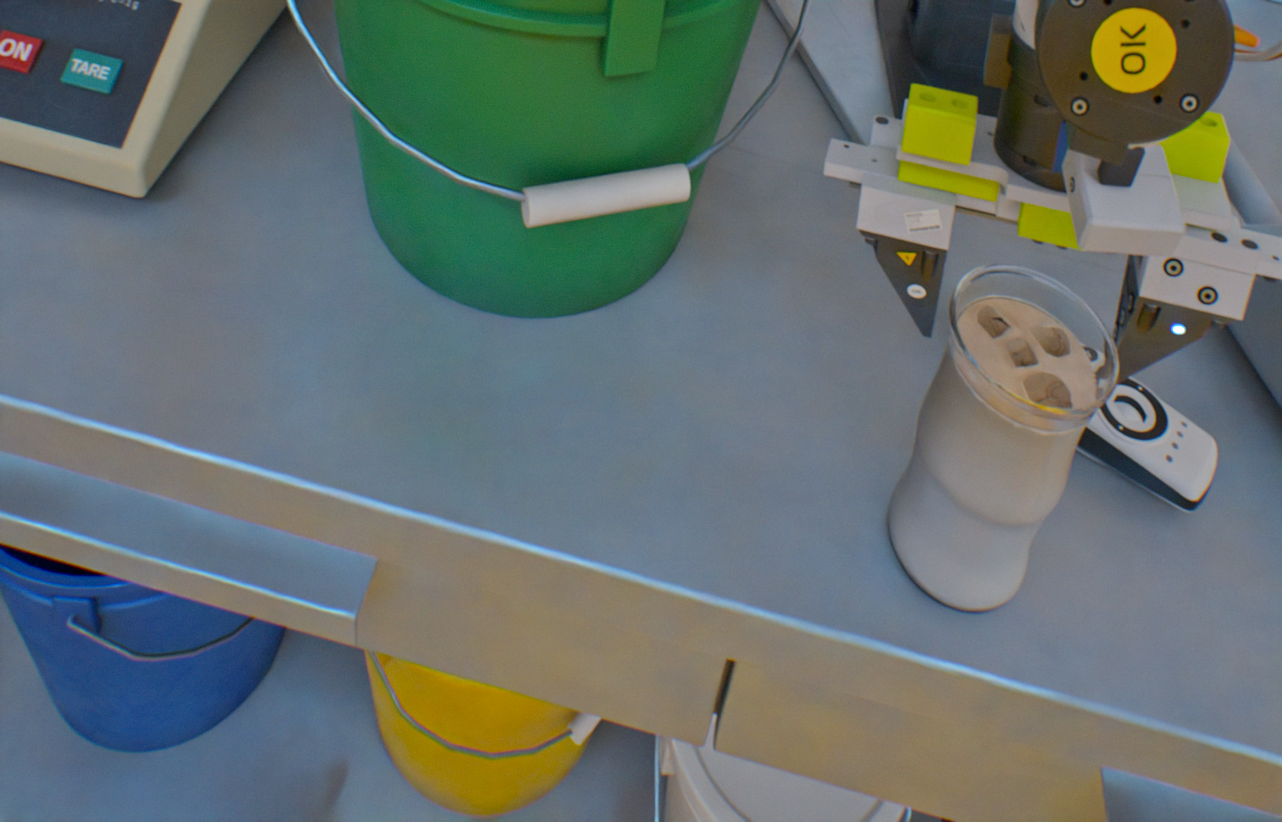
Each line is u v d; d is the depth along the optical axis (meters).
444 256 0.652
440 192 0.622
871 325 0.710
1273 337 0.686
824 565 0.582
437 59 0.566
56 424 0.585
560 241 0.634
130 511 0.664
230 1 0.749
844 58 0.900
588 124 0.583
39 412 0.584
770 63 0.904
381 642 0.703
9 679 1.154
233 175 0.727
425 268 0.669
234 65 0.772
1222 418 0.695
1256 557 0.623
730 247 0.743
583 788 1.156
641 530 0.582
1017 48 0.476
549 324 0.673
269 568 0.650
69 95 0.686
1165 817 0.619
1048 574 0.597
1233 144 0.806
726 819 0.968
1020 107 0.481
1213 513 0.641
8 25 0.703
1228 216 0.471
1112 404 0.654
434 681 0.974
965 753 0.652
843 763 0.677
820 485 0.617
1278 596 0.607
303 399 0.611
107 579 0.941
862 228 0.521
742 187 0.789
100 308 0.636
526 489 0.590
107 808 1.082
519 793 1.104
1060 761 0.640
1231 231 0.499
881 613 0.567
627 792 1.159
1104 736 0.553
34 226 0.672
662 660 0.661
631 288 0.694
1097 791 0.647
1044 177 0.480
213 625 1.046
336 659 1.216
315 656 1.215
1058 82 0.384
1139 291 0.494
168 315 0.639
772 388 0.662
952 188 0.511
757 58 0.906
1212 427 0.688
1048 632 0.572
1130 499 0.640
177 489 0.593
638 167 0.620
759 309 0.707
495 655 0.688
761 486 0.611
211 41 0.732
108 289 0.646
